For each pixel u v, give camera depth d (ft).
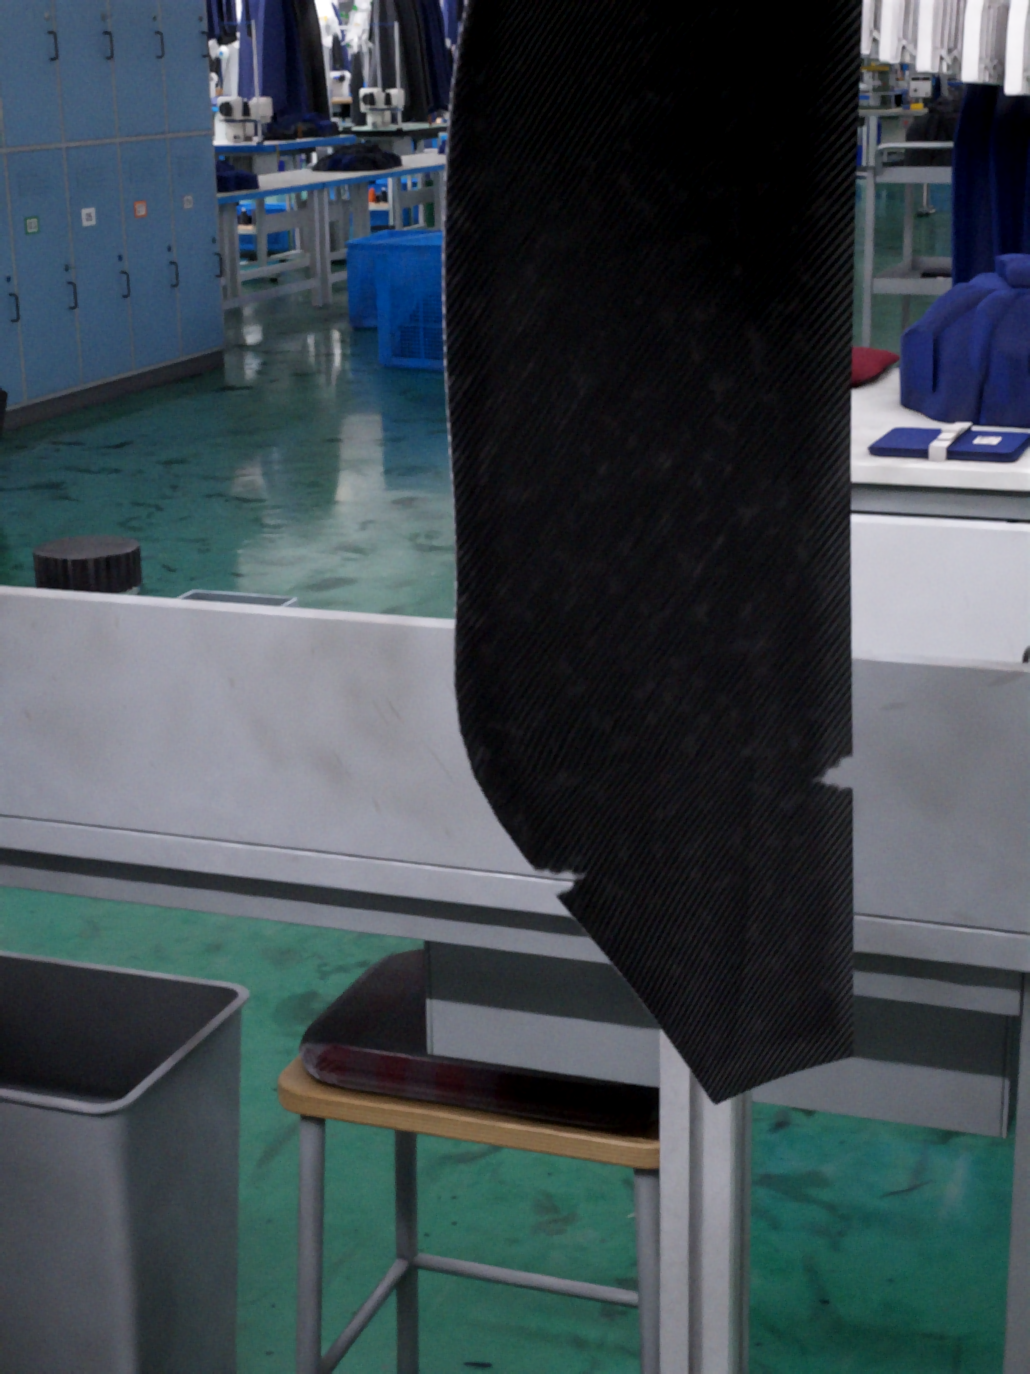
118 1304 6.033
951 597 4.549
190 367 28.467
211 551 18.427
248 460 22.507
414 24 48.211
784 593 0.950
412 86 48.624
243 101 39.023
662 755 0.944
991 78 11.071
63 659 4.668
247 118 39.048
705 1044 0.998
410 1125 5.490
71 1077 6.805
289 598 6.170
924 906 4.152
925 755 4.067
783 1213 7.841
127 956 10.182
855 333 31.418
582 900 0.937
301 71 42.693
